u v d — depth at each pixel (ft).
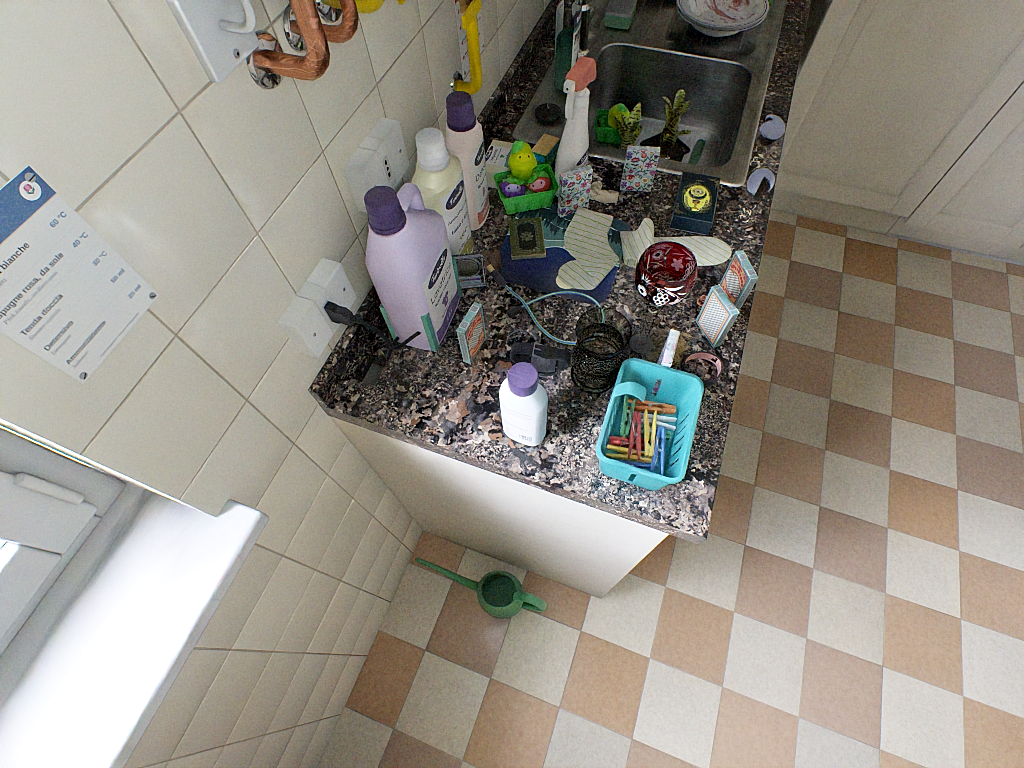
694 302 2.962
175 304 1.709
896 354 6.143
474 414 2.668
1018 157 5.522
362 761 4.419
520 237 3.189
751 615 4.863
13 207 1.211
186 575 2.110
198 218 1.696
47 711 1.897
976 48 4.890
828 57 5.360
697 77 4.200
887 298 6.528
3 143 1.161
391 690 4.661
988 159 5.657
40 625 2.037
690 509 2.404
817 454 5.588
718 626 4.827
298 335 2.260
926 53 5.053
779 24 4.242
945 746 4.348
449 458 2.712
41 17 1.158
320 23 1.575
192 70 1.527
